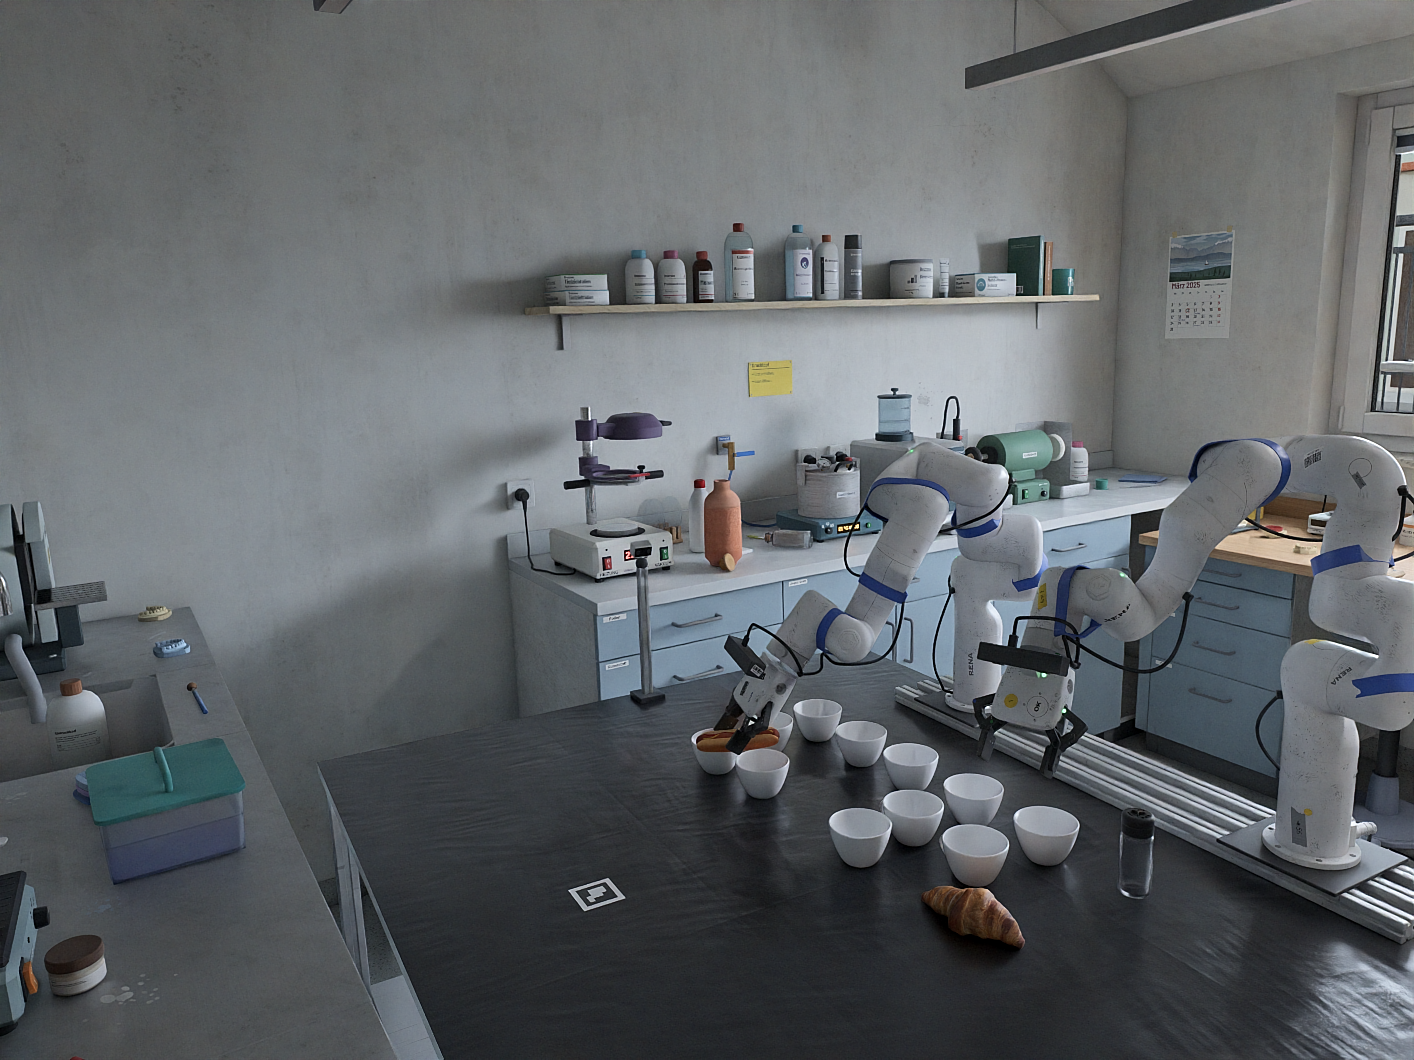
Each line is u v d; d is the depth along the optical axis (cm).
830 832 157.6
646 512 317.7
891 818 161.5
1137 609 145.5
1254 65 357.7
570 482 264.8
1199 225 384.1
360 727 281.2
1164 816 164.9
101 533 241.6
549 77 280.7
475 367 282.4
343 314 262.3
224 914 119.4
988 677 206.1
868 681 236.0
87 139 228.4
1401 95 333.5
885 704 221.8
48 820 143.8
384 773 195.0
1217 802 170.0
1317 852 147.1
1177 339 397.7
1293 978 128.4
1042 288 370.0
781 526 319.4
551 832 170.6
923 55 346.4
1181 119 384.7
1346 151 345.9
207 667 207.3
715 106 308.5
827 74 327.5
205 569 254.6
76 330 232.8
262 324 252.8
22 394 229.4
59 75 224.0
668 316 311.1
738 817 173.8
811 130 327.6
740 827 170.4
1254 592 319.4
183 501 249.7
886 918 143.6
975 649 205.0
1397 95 334.5
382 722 284.2
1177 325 396.8
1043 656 141.9
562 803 180.7
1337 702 140.6
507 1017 125.5
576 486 265.6
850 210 340.5
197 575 253.9
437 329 275.4
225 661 260.4
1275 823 153.2
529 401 292.1
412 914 148.0
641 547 221.4
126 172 233.2
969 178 365.6
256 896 123.0
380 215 263.3
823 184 333.3
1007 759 193.1
